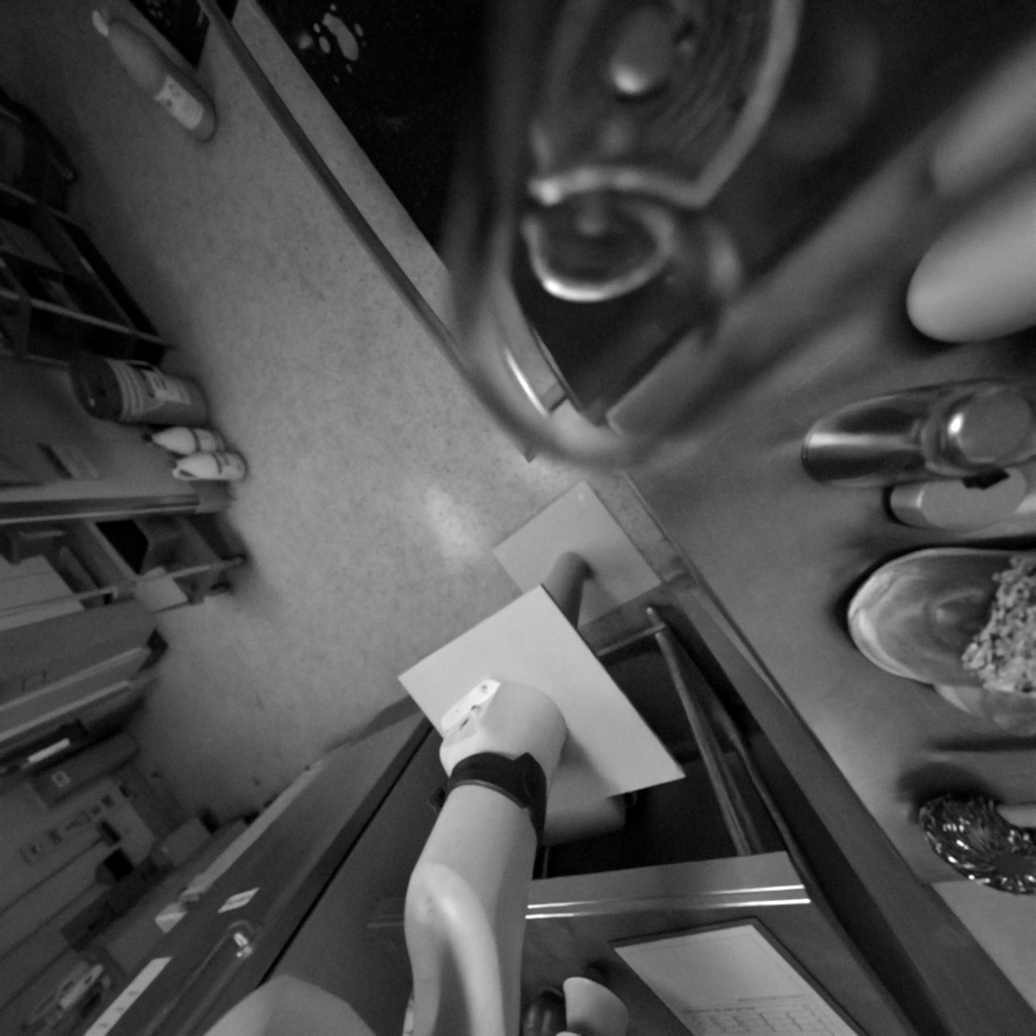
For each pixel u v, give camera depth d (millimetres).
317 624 1798
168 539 1623
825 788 362
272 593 1859
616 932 394
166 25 1154
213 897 832
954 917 247
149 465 1502
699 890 355
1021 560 154
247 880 791
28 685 1136
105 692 2371
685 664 933
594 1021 369
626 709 380
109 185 1478
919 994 497
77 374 1345
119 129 1380
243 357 1479
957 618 174
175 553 1731
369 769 933
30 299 1180
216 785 2814
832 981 313
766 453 219
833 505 215
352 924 638
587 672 385
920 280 165
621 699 379
